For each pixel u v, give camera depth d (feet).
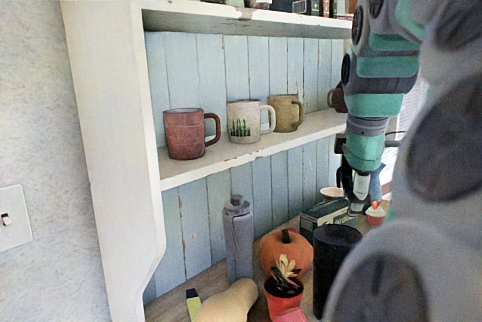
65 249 2.320
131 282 2.217
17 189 2.046
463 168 0.382
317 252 2.385
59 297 2.337
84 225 2.391
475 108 0.412
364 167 1.705
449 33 0.539
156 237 1.865
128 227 2.078
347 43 4.474
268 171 3.732
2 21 1.905
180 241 2.963
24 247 2.136
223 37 2.996
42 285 2.246
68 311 2.396
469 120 0.403
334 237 2.592
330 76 4.384
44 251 2.224
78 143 2.282
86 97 2.101
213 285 2.997
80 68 2.073
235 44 3.105
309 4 2.807
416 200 0.450
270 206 3.849
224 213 2.901
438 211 0.405
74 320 2.437
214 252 3.292
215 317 2.192
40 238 2.195
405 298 0.382
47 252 2.238
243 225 2.815
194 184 2.985
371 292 0.434
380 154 1.702
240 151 2.399
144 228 1.935
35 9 2.003
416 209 0.443
